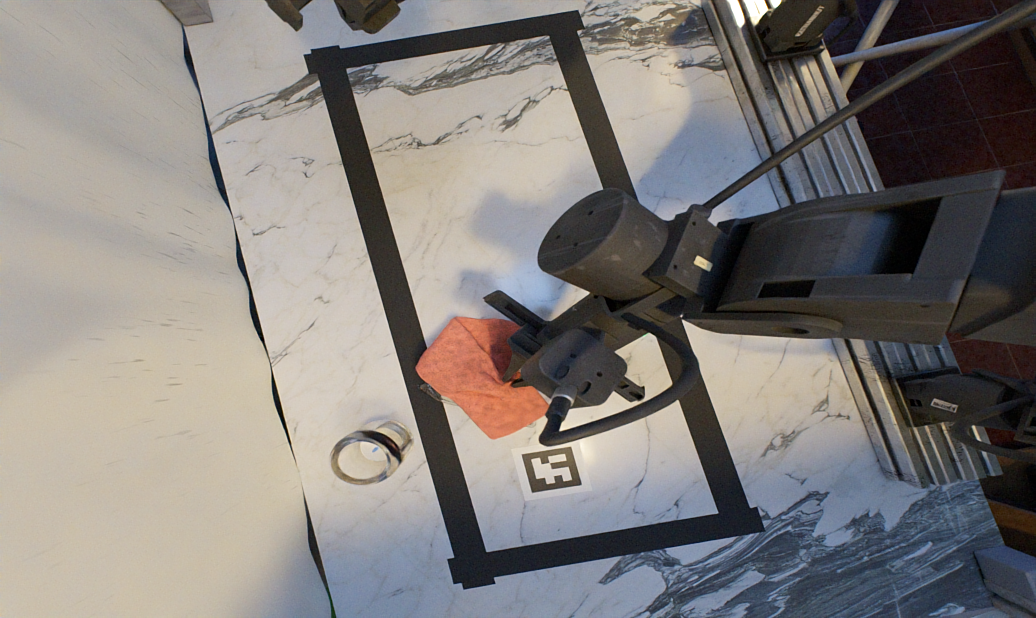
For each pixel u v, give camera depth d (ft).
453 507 1.140
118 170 0.842
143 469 0.702
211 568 0.771
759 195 1.228
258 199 1.225
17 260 0.612
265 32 1.276
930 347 1.085
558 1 1.287
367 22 0.610
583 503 1.142
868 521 1.139
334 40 1.274
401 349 1.182
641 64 1.267
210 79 1.261
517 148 1.241
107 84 0.912
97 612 0.560
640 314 0.651
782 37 1.107
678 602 1.118
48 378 0.593
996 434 3.504
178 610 0.685
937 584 1.123
